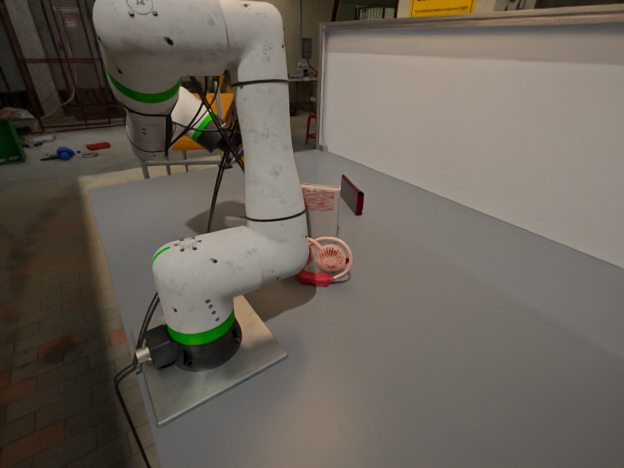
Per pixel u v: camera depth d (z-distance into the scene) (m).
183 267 0.560
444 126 1.367
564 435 0.565
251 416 0.584
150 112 0.627
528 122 1.111
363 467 0.516
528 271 0.982
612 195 0.979
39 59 4.967
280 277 0.669
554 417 0.592
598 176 0.995
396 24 1.393
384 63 1.534
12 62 5.664
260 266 0.617
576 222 1.072
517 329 0.777
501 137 1.194
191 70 0.527
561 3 6.193
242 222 1.218
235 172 1.690
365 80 1.657
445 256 1.044
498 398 0.623
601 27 0.905
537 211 1.160
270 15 0.544
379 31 1.510
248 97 0.569
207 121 0.914
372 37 1.552
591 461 0.530
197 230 1.159
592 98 0.959
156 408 0.582
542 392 0.635
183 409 0.581
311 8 7.003
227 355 0.667
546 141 1.082
